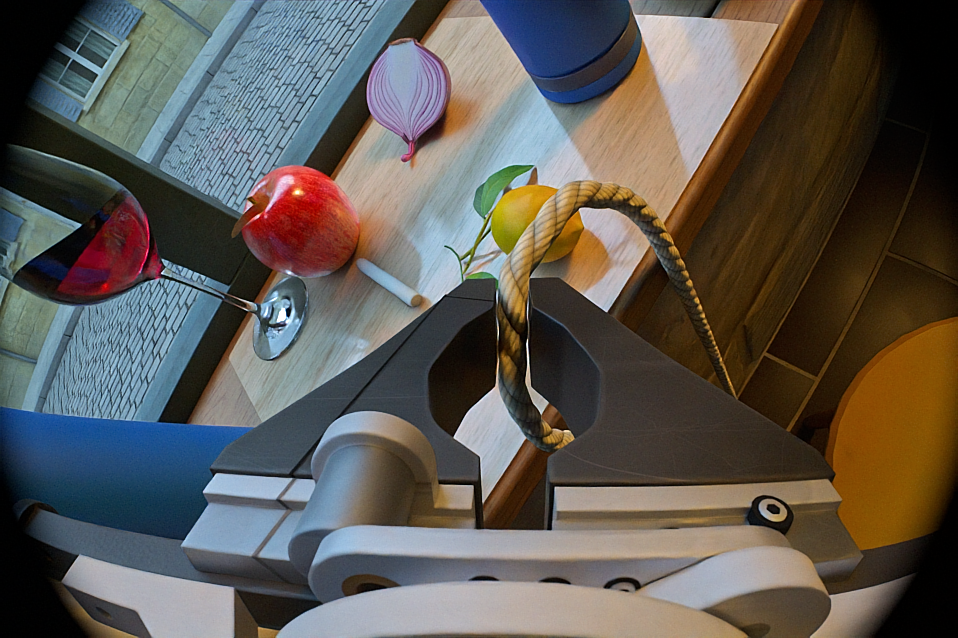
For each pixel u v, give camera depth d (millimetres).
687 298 230
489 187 250
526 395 136
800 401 772
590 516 57
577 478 61
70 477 168
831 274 806
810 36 361
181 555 59
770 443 64
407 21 388
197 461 218
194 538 56
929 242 712
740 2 220
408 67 306
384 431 53
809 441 742
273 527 57
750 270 514
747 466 60
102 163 286
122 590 52
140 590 53
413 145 333
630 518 57
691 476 59
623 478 60
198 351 395
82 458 176
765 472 59
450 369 99
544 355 112
